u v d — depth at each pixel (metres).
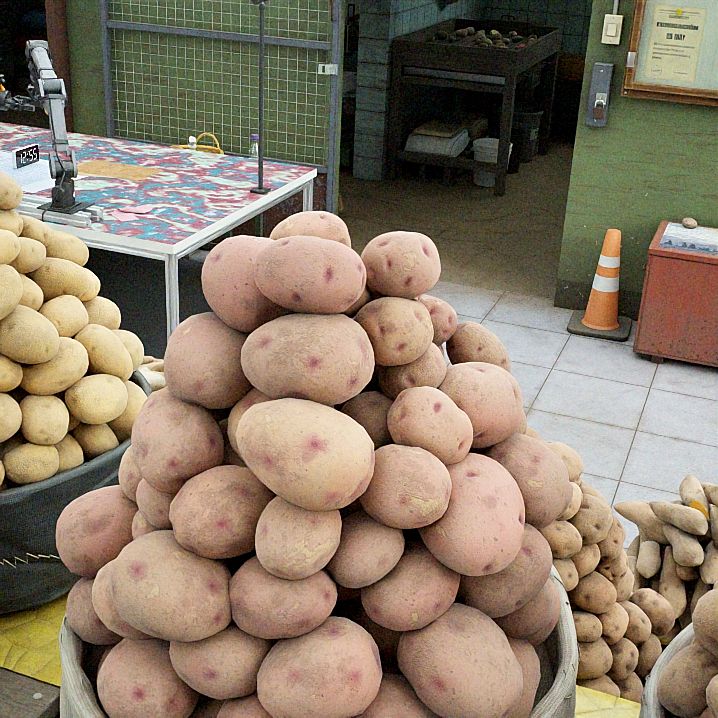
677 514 2.036
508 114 6.601
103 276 4.534
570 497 0.874
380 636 0.833
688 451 3.822
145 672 0.820
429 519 0.772
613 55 4.557
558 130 8.716
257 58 5.162
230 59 5.216
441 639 0.791
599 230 4.859
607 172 4.749
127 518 0.912
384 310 0.810
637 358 4.558
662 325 4.441
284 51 5.098
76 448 1.580
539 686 0.989
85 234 3.560
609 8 4.493
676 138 4.588
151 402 0.852
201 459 0.814
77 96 5.615
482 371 0.865
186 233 3.557
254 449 0.744
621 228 4.818
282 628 0.772
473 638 0.793
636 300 4.916
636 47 4.421
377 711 0.792
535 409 4.074
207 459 0.818
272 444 0.736
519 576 0.826
